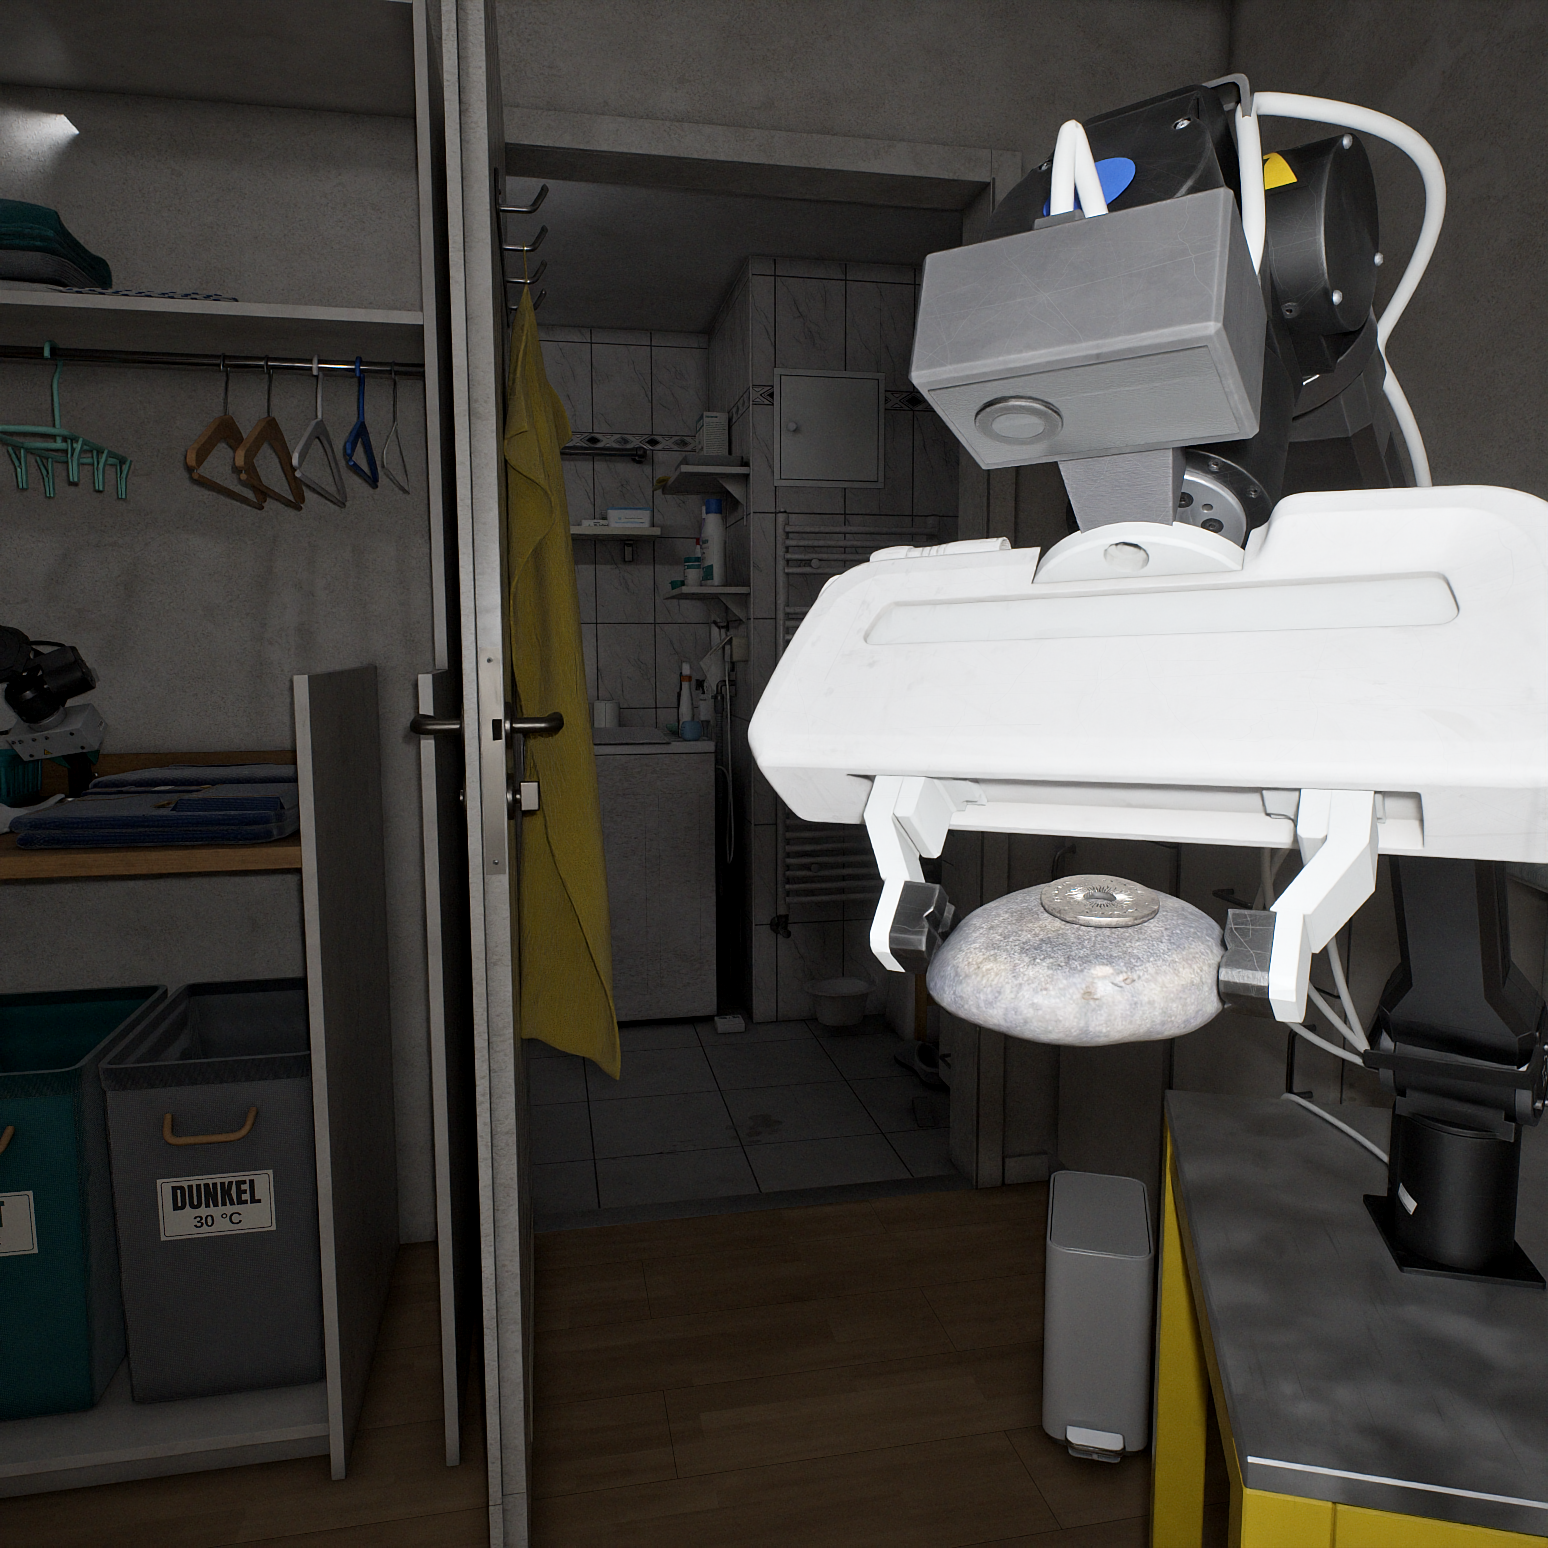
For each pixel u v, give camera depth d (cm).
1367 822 23.8
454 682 187.0
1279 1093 167.5
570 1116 279.2
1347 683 24.9
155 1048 177.7
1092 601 29.7
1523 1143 87.1
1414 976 66.7
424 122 165.6
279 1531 148.9
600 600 407.1
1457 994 65.7
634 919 339.9
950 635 31.2
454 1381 159.5
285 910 209.5
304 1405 163.2
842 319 330.0
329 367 173.0
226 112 194.0
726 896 393.8
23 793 187.4
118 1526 149.9
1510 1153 68.4
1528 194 160.5
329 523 204.1
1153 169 27.5
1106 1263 159.8
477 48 112.9
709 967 346.1
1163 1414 97.0
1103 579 29.7
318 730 152.3
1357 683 24.8
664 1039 333.3
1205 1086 186.3
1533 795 22.5
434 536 171.8
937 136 218.3
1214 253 22.3
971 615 31.3
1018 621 30.5
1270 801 26.1
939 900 27.6
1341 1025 69.0
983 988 24.1
